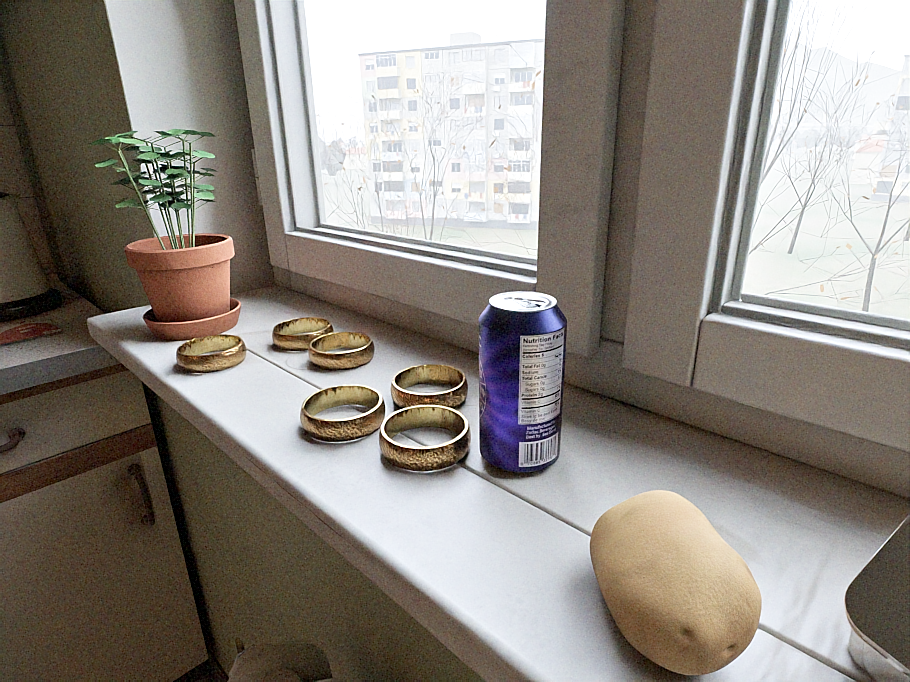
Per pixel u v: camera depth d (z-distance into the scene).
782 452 0.395
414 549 0.316
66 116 0.921
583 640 0.257
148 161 0.604
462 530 0.331
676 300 0.397
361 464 0.400
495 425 0.371
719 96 0.342
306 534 0.647
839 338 0.342
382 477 0.384
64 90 0.888
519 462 0.373
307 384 0.534
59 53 0.852
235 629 1.026
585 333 0.461
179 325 0.644
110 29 0.669
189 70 0.740
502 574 0.297
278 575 0.761
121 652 1.037
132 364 0.624
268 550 0.764
